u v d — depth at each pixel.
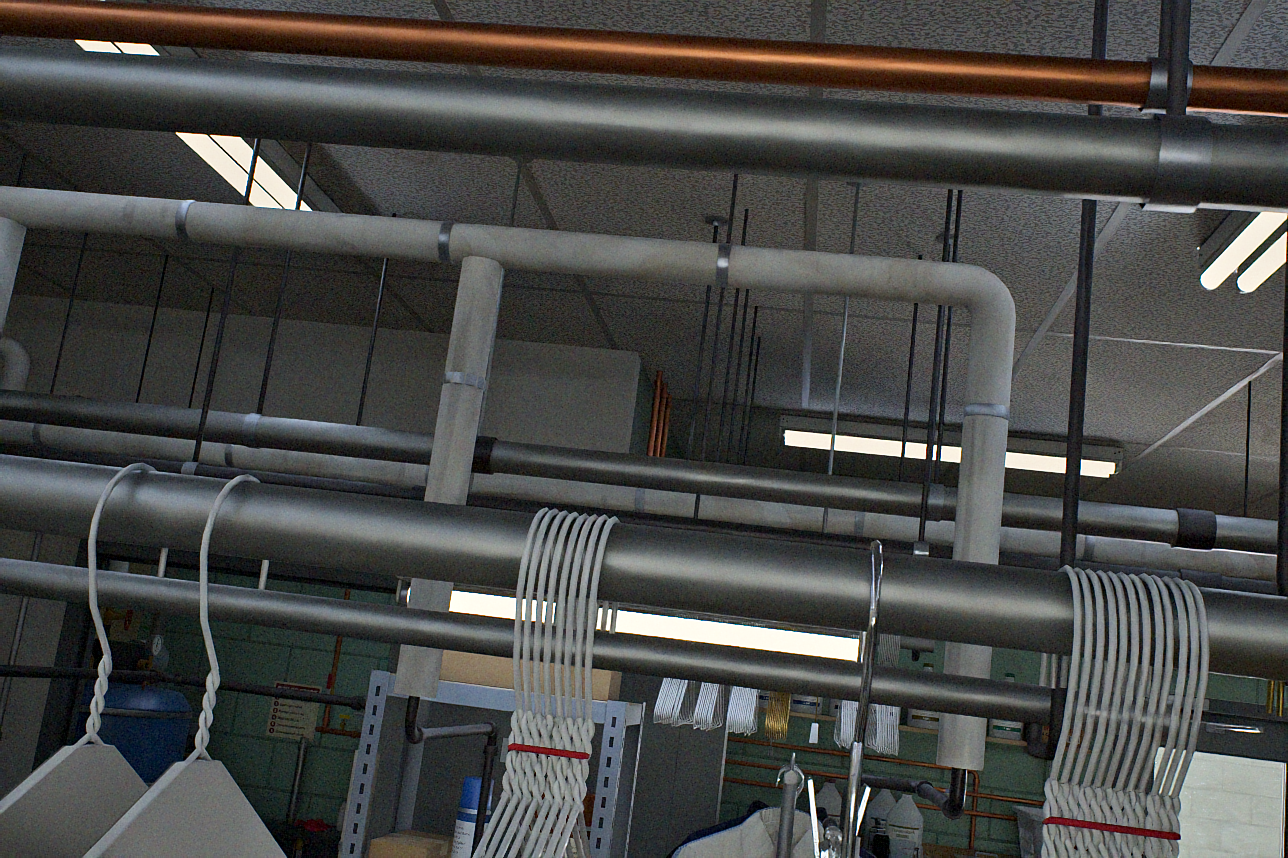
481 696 2.540
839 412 4.592
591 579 0.424
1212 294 2.940
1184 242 2.661
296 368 4.219
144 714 5.013
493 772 3.750
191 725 5.523
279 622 0.928
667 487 2.277
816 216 2.773
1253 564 2.486
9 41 2.420
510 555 0.427
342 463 2.733
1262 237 2.340
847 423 4.681
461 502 1.984
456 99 0.677
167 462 2.234
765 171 0.672
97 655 5.157
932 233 2.785
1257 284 2.575
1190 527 2.143
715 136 0.659
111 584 0.945
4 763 4.053
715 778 3.588
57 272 4.041
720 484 2.254
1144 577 0.407
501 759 3.750
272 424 2.370
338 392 4.185
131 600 0.942
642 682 3.699
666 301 3.530
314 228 2.085
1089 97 0.791
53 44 2.409
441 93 0.678
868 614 0.398
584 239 2.032
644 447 4.499
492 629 0.907
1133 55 1.966
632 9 2.017
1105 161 0.633
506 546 0.427
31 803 0.408
